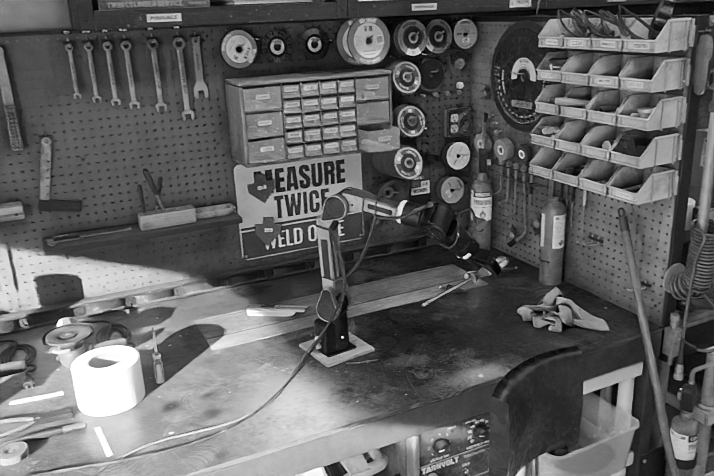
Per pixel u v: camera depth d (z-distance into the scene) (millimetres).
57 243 1988
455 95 2540
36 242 2043
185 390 1701
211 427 1536
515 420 1482
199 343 1940
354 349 1851
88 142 2031
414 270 2409
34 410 1640
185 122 2139
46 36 1910
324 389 1681
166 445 1487
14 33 1874
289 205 2365
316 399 1640
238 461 1437
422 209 1624
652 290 1944
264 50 2168
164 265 2233
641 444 2036
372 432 1575
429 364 1778
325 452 1532
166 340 1965
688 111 1740
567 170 2013
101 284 2161
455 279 2315
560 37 1925
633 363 1917
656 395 1878
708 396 2194
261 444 1478
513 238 2453
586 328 1923
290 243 2406
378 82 2296
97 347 1844
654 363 1876
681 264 1883
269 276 2366
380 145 2225
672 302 1917
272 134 2122
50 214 2039
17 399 1690
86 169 2049
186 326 2048
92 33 1958
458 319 2024
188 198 2228
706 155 1722
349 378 1726
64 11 1930
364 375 1738
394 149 2340
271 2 1860
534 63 2198
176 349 1910
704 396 2204
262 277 2354
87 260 2122
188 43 2079
